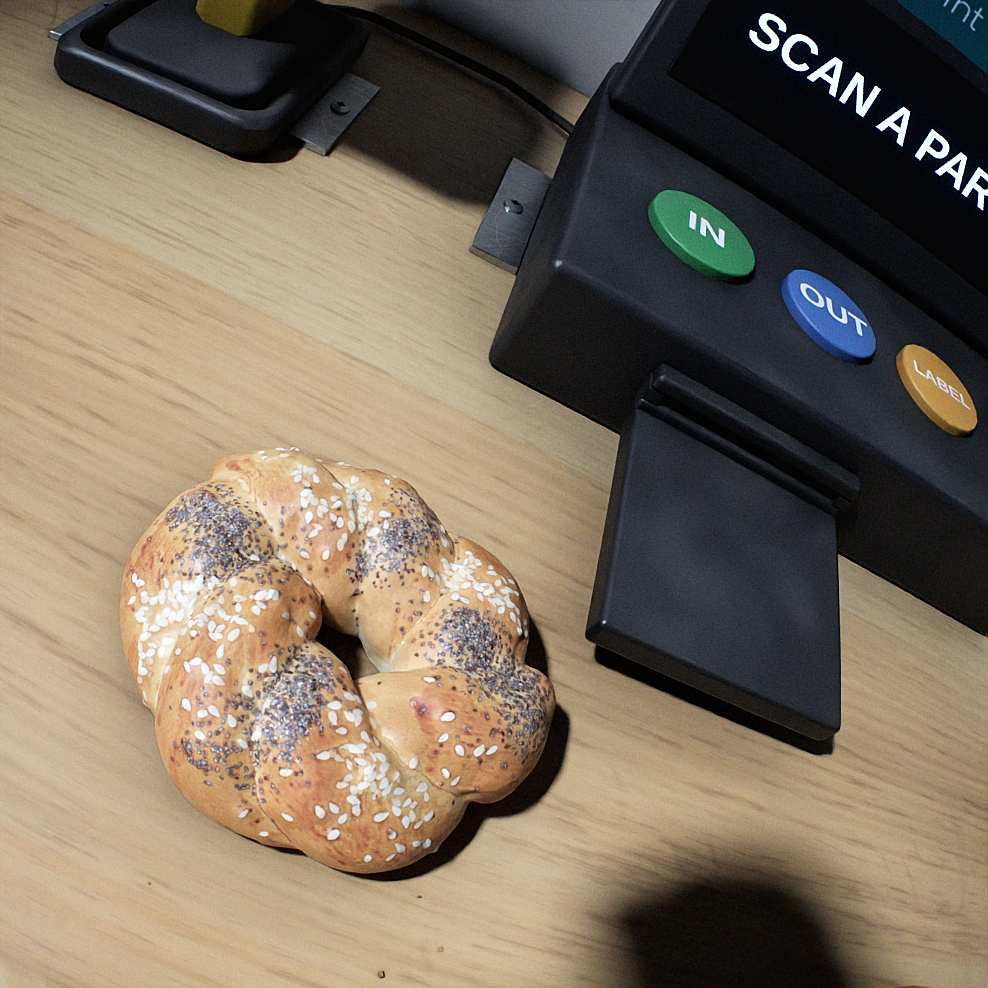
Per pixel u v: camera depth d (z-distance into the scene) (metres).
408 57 0.366
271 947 0.152
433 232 0.298
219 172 0.268
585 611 0.235
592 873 0.191
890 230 0.326
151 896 0.147
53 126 0.247
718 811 0.216
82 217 0.232
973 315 0.340
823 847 0.224
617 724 0.218
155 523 0.176
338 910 0.162
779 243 0.313
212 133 0.267
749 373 0.253
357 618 0.186
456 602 0.184
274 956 0.151
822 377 0.270
